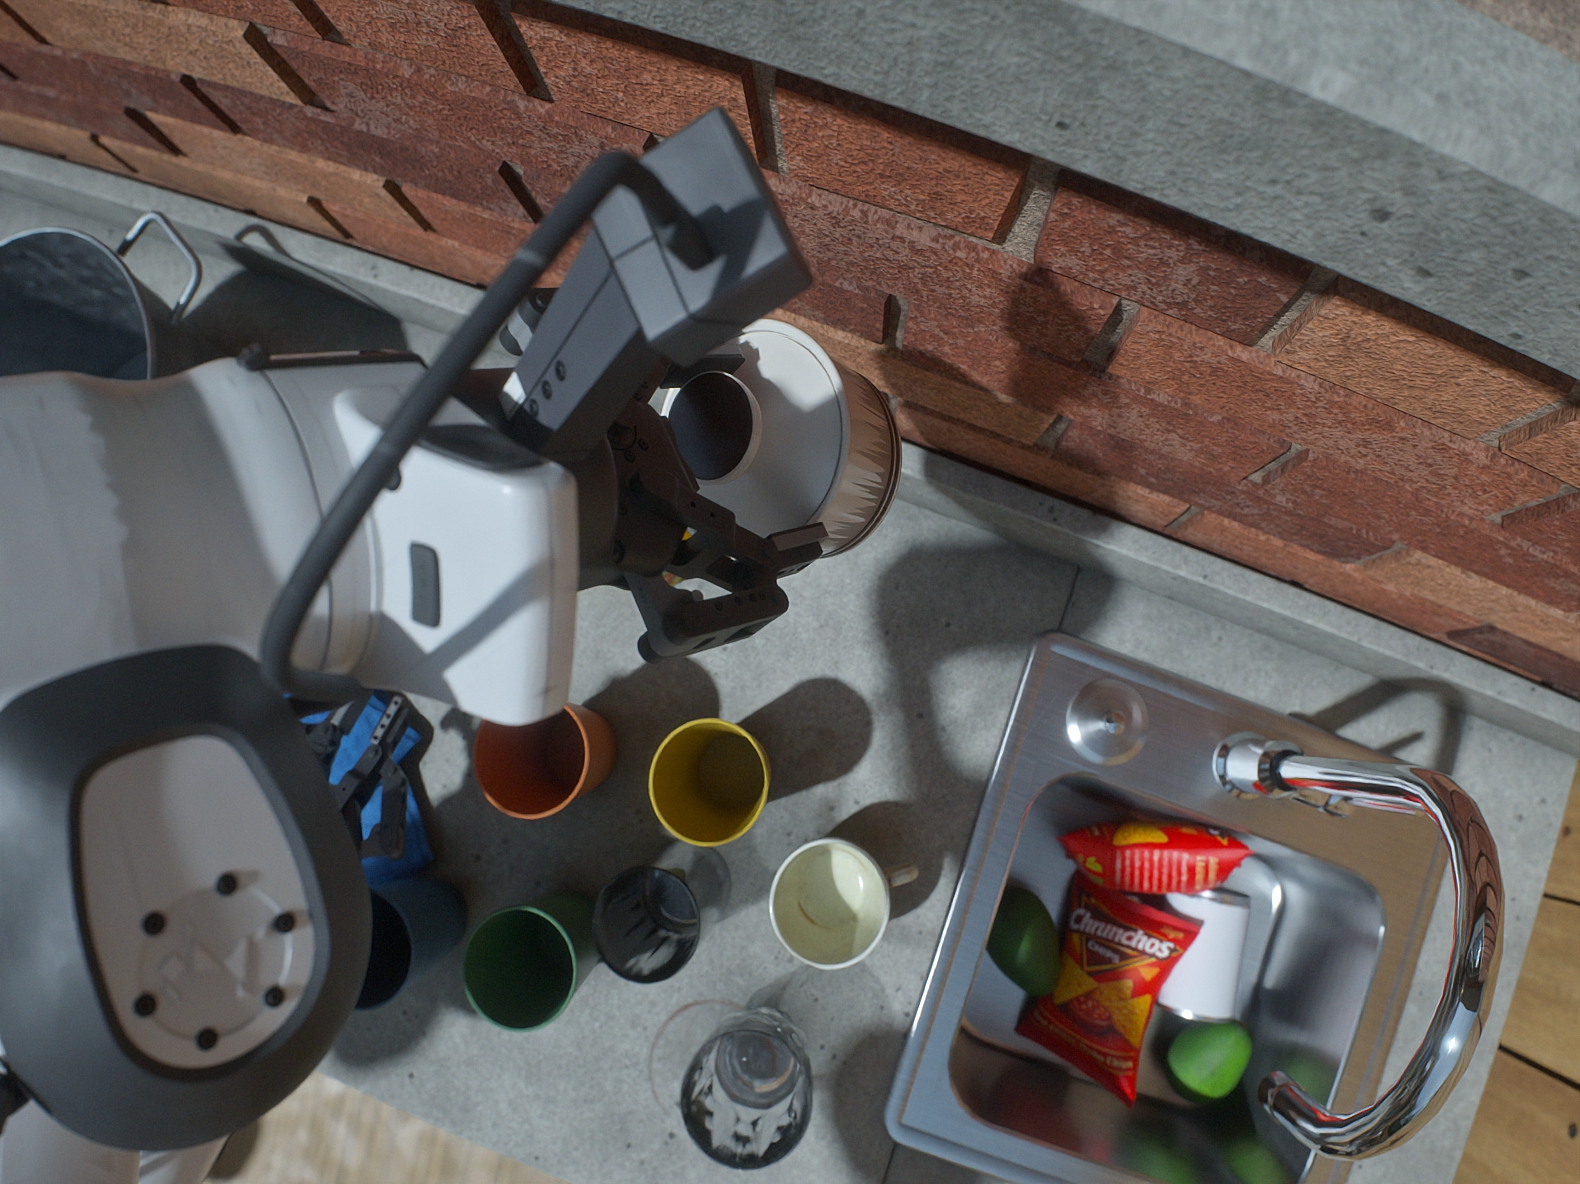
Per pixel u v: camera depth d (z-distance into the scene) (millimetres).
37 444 178
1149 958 842
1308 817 768
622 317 231
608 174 177
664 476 339
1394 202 235
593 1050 754
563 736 766
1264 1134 824
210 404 214
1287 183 245
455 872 762
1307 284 351
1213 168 252
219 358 731
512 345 348
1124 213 343
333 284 748
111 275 673
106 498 185
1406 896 764
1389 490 486
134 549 189
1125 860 807
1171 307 393
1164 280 376
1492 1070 820
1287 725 772
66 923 167
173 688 190
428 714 771
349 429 229
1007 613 780
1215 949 852
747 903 763
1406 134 211
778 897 708
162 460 199
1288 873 907
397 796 630
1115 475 621
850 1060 755
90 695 179
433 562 230
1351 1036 759
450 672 242
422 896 690
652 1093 752
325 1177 837
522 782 704
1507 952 764
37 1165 243
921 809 769
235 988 196
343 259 705
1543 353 268
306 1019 209
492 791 656
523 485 220
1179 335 414
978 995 925
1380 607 680
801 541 393
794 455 415
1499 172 210
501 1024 638
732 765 765
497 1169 840
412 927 646
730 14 259
